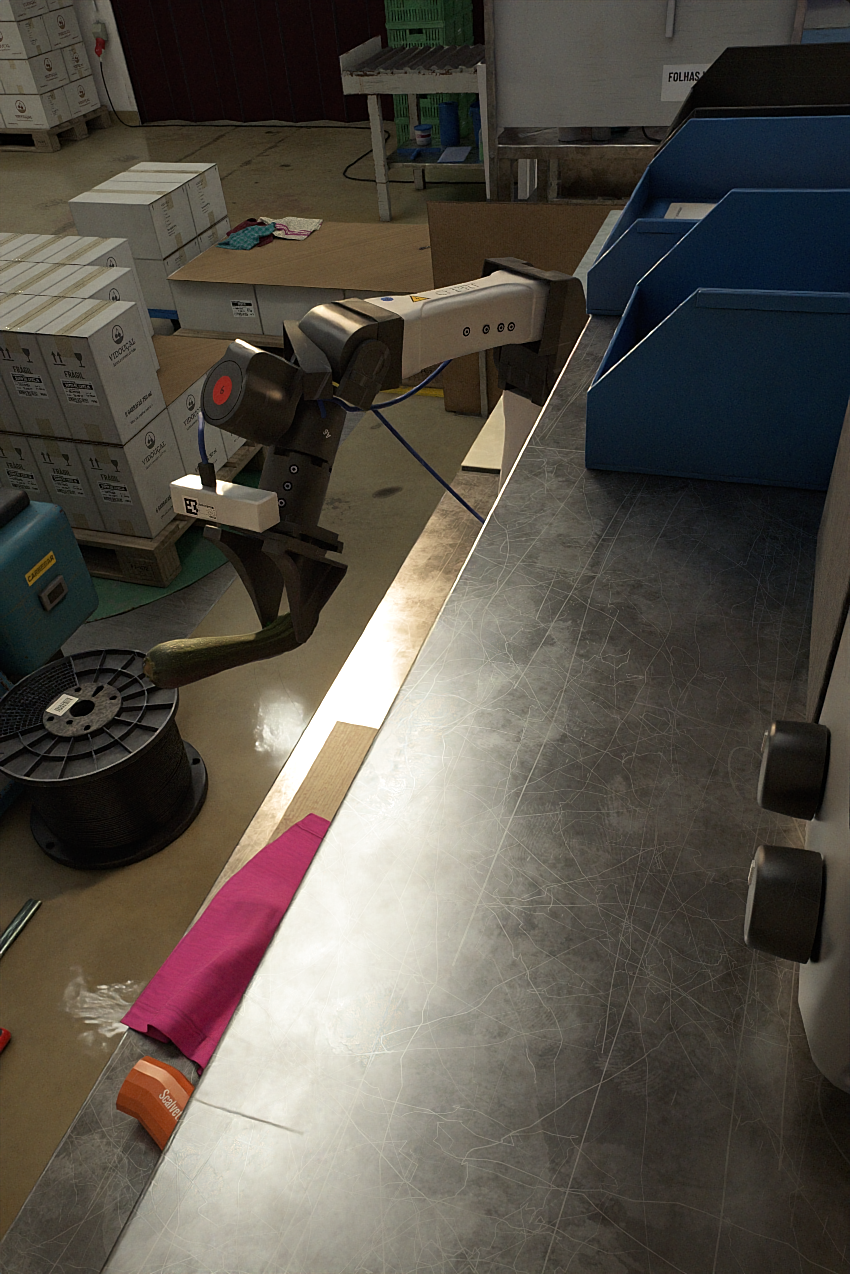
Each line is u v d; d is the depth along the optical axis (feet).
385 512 10.250
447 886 1.057
